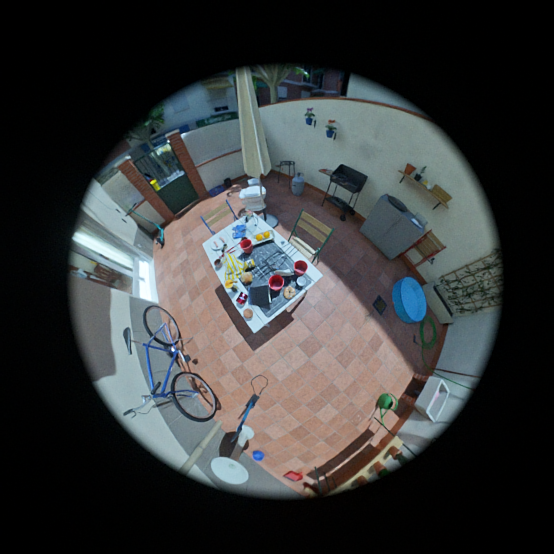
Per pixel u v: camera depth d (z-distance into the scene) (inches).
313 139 60.22
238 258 39.80
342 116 33.94
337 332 56.66
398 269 70.32
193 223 90.14
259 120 23.64
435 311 53.85
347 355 51.66
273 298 34.71
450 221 29.47
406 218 44.53
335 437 32.22
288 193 101.37
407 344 50.05
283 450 29.87
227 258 37.32
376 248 76.93
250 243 39.61
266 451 29.35
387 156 37.13
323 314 60.37
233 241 42.93
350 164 58.97
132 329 31.78
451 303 45.11
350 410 38.80
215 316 59.79
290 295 33.99
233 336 56.11
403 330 53.81
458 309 40.36
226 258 37.45
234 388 45.27
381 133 29.30
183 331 55.39
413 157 26.93
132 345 27.69
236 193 105.41
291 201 95.60
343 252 74.54
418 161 26.36
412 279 59.79
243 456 25.50
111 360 15.55
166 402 24.72
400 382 41.23
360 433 31.41
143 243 68.62
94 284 19.23
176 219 96.67
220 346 53.75
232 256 38.08
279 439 33.24
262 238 41.36
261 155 37.60
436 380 25.85
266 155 38.58
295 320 59.51
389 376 44.01
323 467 23.05
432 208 35.20
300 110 43.31
